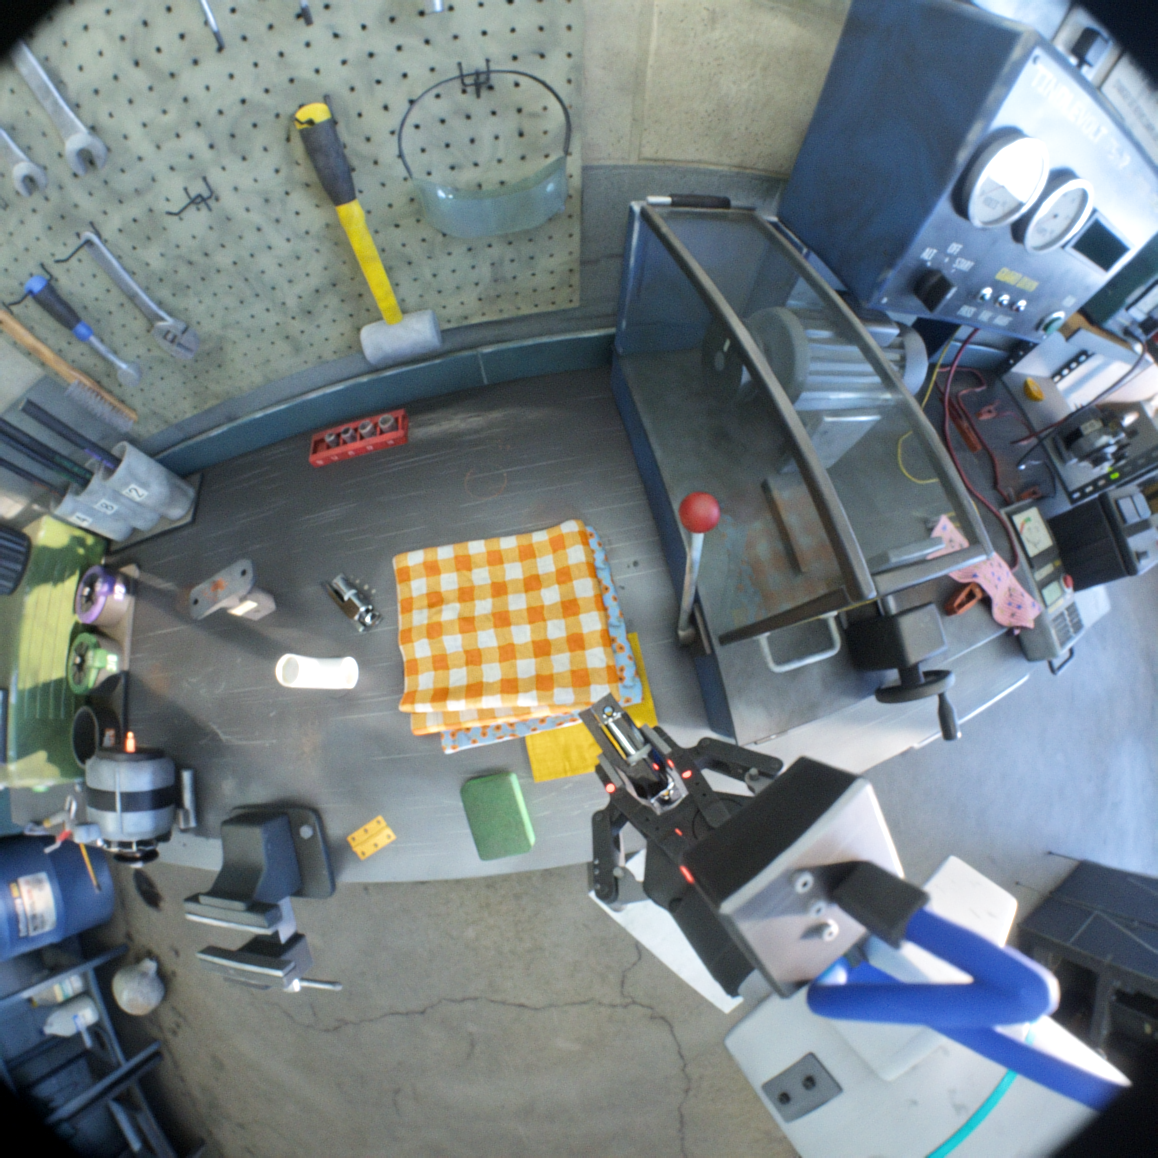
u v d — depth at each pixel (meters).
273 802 0.403
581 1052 0.855
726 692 0.367
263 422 0.532
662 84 0.226
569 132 0.237
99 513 0.449
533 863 0.390
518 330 0.537
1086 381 0.731
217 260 0.275
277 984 0.229
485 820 0.380
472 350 0.536
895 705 0.435
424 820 0.406
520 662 0.449
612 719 0.259
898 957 0.056
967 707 0.425
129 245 0.205
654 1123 0.702
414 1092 0.753
